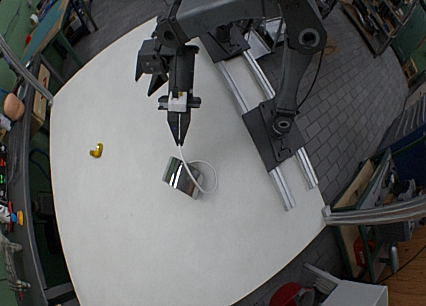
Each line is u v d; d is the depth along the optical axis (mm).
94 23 1648
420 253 444
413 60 1603
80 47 1695
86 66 693
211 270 500
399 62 2007
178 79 348
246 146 598
